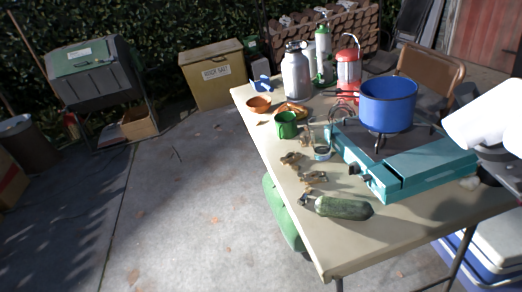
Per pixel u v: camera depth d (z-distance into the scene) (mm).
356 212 654
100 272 1576
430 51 1222
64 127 3021
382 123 746
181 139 2652
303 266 1369
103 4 2829
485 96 440
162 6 2969
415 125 823
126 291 1446
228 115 2873
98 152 2719
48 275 1631
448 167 673
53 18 2774
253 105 1269
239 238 1581
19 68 2945
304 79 1181
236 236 1596
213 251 1543
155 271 1511
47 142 2697
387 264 1296
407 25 3122
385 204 684
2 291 1601
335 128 895
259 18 3009
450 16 2802
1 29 2731
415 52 1313
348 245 632
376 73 2908
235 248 1531
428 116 1417
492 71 2557
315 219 709
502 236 969
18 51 2862
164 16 2960
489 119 425
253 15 3248
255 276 1375
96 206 2071
